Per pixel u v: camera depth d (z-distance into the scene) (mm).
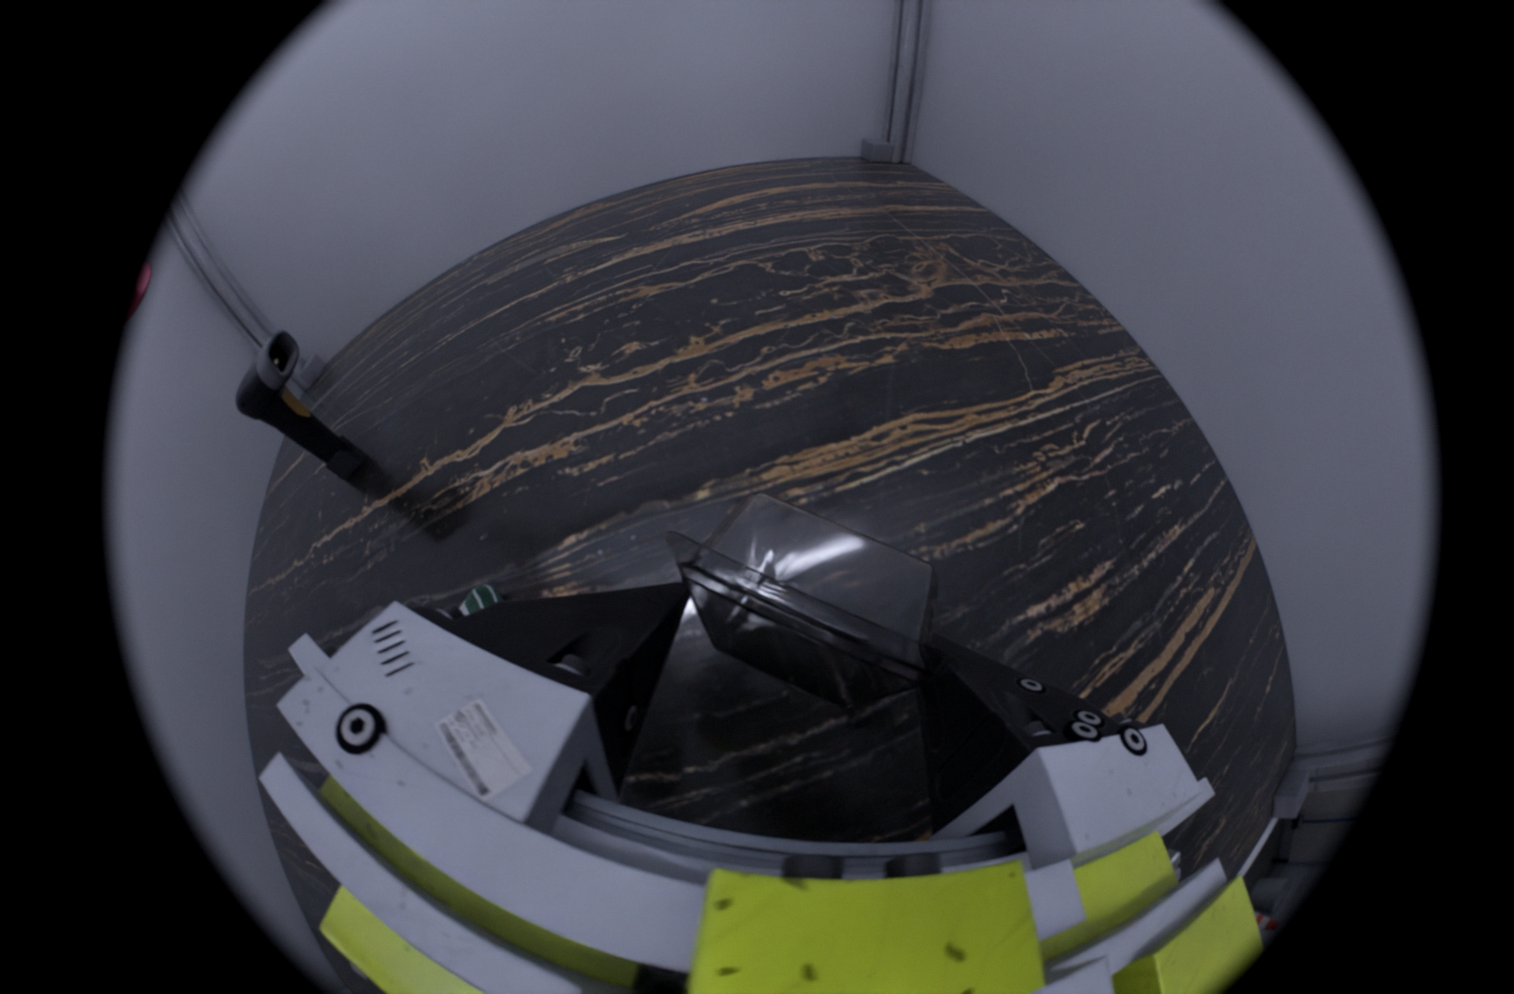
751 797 138
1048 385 234
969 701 67
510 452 222
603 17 169
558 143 315
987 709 60
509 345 274
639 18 188
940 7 179
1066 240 295
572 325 276
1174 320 209
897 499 199
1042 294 289
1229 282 128
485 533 197
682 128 364
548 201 386
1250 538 167
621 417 229
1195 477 197
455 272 377
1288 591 119
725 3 195
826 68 314
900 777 139
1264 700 101
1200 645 141
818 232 326
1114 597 166
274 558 187
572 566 188
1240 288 119
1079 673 150
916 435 216
